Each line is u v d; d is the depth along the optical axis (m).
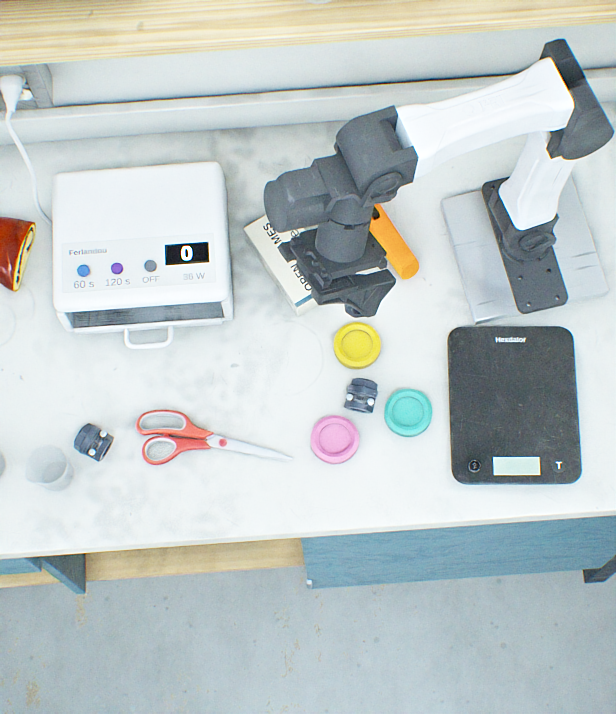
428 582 2.645
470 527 1.989
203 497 1.790
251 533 1.774
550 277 1.847
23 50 1.367
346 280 1.528
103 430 1.785
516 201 1.684
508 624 2.617
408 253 1.858
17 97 1.727
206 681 2.595
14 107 1.723
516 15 1.368
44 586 2.659
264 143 1.951
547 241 1.756
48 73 1.801
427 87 1.895
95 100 1.898
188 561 2.467
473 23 1.367
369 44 1.806
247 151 1.947
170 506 1.787
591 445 1.801
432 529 1.984
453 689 2.581
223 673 2.599
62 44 1.368
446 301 1.869
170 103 1.896
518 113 1.416
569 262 1.864
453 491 1.785
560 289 1.841
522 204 1.674
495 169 1.930
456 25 1.367
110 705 2.585
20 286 1.890
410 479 1.792
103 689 2.595
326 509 1.782
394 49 1.822
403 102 1.918
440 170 1.932
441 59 1.855
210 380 1.841
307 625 2.624
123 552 2.475
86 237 1.796
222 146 1.951
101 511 1.787
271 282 1.883
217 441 1.805
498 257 1.868
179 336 1.861
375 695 2.580
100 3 1.382
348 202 1.461
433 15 1.370
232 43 1.371
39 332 1.868
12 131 1.714
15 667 2.611
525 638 2.608
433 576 2.416
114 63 1.808
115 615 2.638
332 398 1.829
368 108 1.928
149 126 1.935
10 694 2.595
